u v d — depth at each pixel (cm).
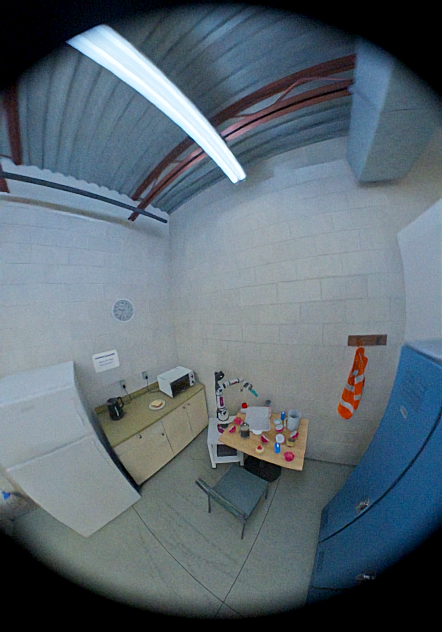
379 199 58.0
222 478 76.6
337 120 42.2
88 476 42.7
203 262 171.5
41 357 71.4
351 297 87.3
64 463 34.9
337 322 95.5
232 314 154.1
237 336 152.8
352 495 24.9
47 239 74.1
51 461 29.1
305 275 108.0
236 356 155.7
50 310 82.6
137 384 156.0
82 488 34.5
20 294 58.1
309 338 110.2
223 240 151.8
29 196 47.3
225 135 60.8
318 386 105.5
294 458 70.9
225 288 156.4
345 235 83.2
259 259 130.7
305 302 110.4
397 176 36.8
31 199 50.0
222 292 159.1
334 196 80.8
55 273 85.6
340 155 64.7
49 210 68.6
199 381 196.3
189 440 148.9
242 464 111.8
